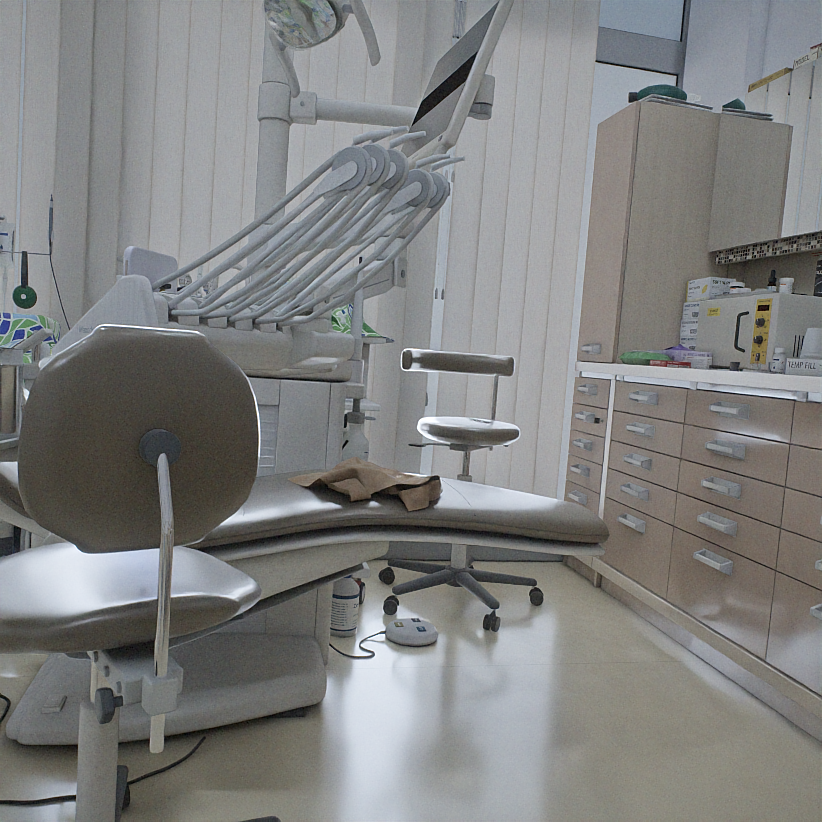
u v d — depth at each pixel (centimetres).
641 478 265.6
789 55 282.4
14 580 98.8
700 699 203.1
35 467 82.1
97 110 278.8
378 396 311.8
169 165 285.3
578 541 170.2
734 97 300.9
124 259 243.6
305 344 134.4
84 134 277.2
